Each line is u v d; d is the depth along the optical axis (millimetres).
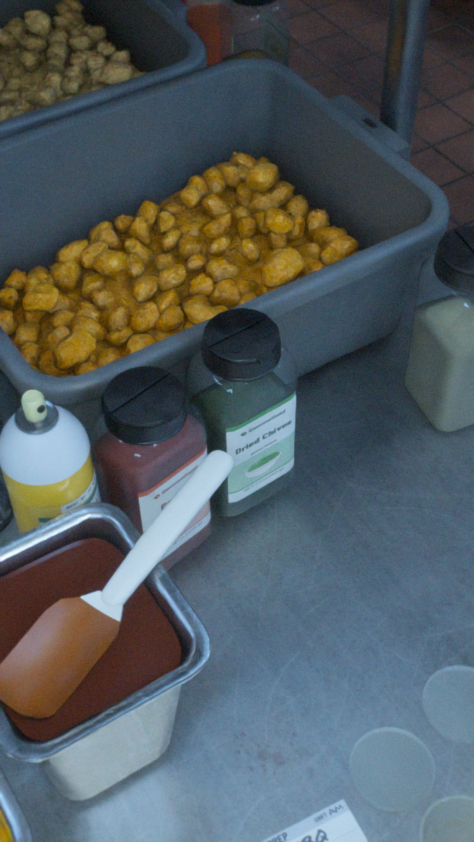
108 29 1503
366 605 998
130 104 1239
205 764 900
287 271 1149
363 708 931
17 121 1214
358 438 1130
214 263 1227
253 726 921
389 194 1174
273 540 1047
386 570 1022
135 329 1198
